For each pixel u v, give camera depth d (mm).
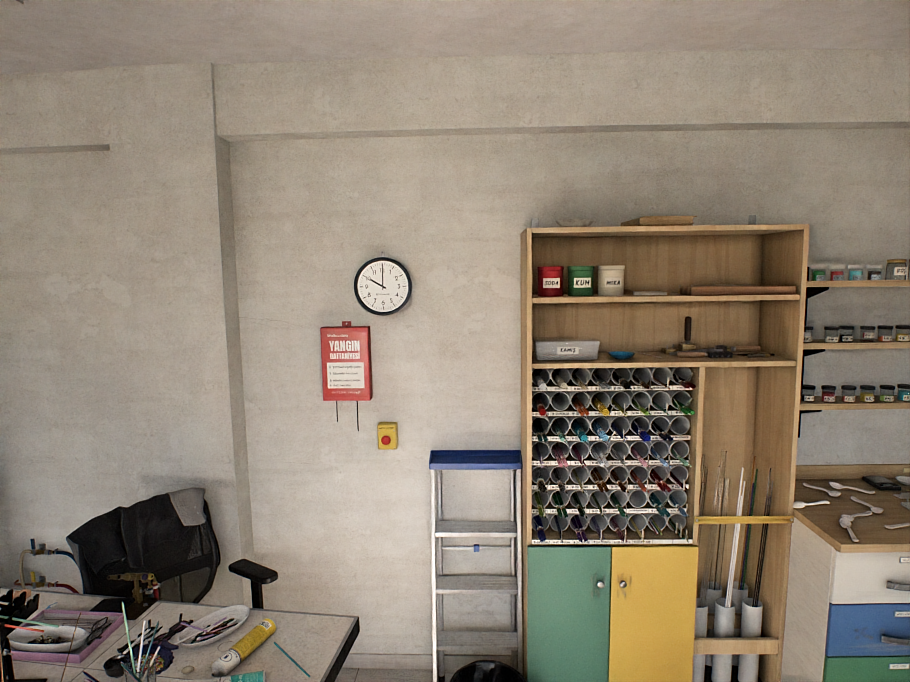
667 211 2396
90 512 2646
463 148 2394
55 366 2568
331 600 2655
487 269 2450
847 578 1929
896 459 2486
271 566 2645
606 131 2355
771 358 2196
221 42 2061
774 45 2156
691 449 2226
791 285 2155
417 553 2613
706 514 2520
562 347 2216
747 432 2470
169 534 2209
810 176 2358
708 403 2461
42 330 2551
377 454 2564
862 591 1933
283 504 2607
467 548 2539
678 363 2142
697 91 2226
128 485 2623
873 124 2258
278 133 2302
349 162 2417
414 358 2507
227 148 2406
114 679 1521
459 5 1809
